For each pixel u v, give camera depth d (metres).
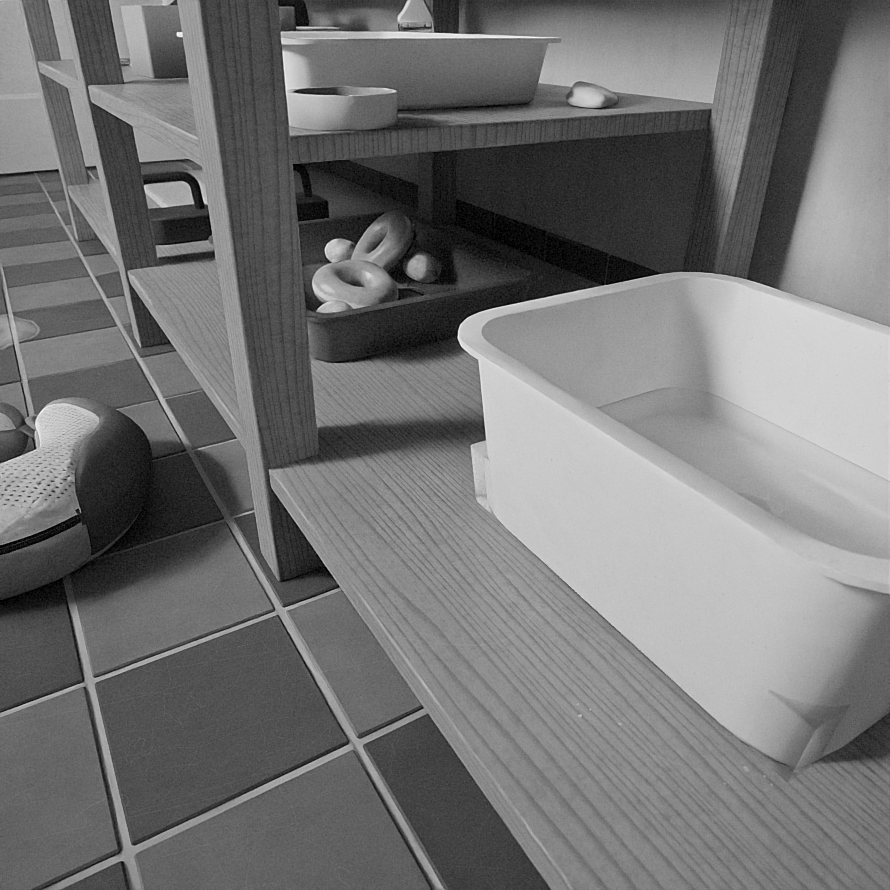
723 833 0.322
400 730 0.509
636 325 0.560
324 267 0.862
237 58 0.438
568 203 1.068
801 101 0.728
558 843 0.317
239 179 0.470
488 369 0.454
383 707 0.525
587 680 0.397
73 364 1.038
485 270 0.919
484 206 1.255
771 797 0.337
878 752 0.358
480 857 0.431
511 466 0.470
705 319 0.578
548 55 1.023
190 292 0.949
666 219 0.917
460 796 0.466
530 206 1.146
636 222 0.962
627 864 0.310
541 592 0.458
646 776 0.346
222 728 0.509
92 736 0.501
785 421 0.542
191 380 0.994
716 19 0.785
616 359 0.562
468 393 0.700
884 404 0.476
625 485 0.370
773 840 0.319
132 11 1.008
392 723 0.517
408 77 0.654
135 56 1.065
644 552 0.375
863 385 0.486
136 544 0.687
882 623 0.287
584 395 0.559
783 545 0.277
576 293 0.531
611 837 0.320
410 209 1.373
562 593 0.457
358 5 1.454
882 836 0.321
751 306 0.549
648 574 0.379
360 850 0.434
